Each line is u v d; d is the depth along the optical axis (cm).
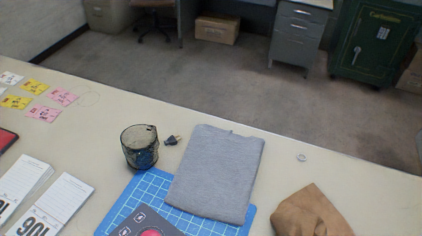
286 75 263.2
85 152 71.6
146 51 286.4
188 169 67.7
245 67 270.1
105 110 83.9
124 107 85.1
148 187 64.6
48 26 265.0
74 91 90.2
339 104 234.6
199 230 57.3
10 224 55.4
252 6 295.6
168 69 263.0
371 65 232.4
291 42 238.7
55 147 72.3
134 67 264.1
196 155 71.2
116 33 312.2
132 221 53.7
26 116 80.6
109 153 71.8
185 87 243.4
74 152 71.4
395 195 64.2
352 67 241.0
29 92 89.3
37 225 54.8
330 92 246.7
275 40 243.3
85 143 73.9
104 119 81.0
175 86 244.0
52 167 67.5
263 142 74.3
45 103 85.4
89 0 291.4
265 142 76.6
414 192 64.9
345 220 59.3
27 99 86.4
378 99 242.6
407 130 213.3
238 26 308.1
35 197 60.8
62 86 92.1
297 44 237.7
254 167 67.8
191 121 81.7
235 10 306.1
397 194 64.4
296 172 69.4
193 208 59.7
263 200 63.3
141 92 236.6
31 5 238.1
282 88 247.7
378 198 63.6
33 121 79.2
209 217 58.5
